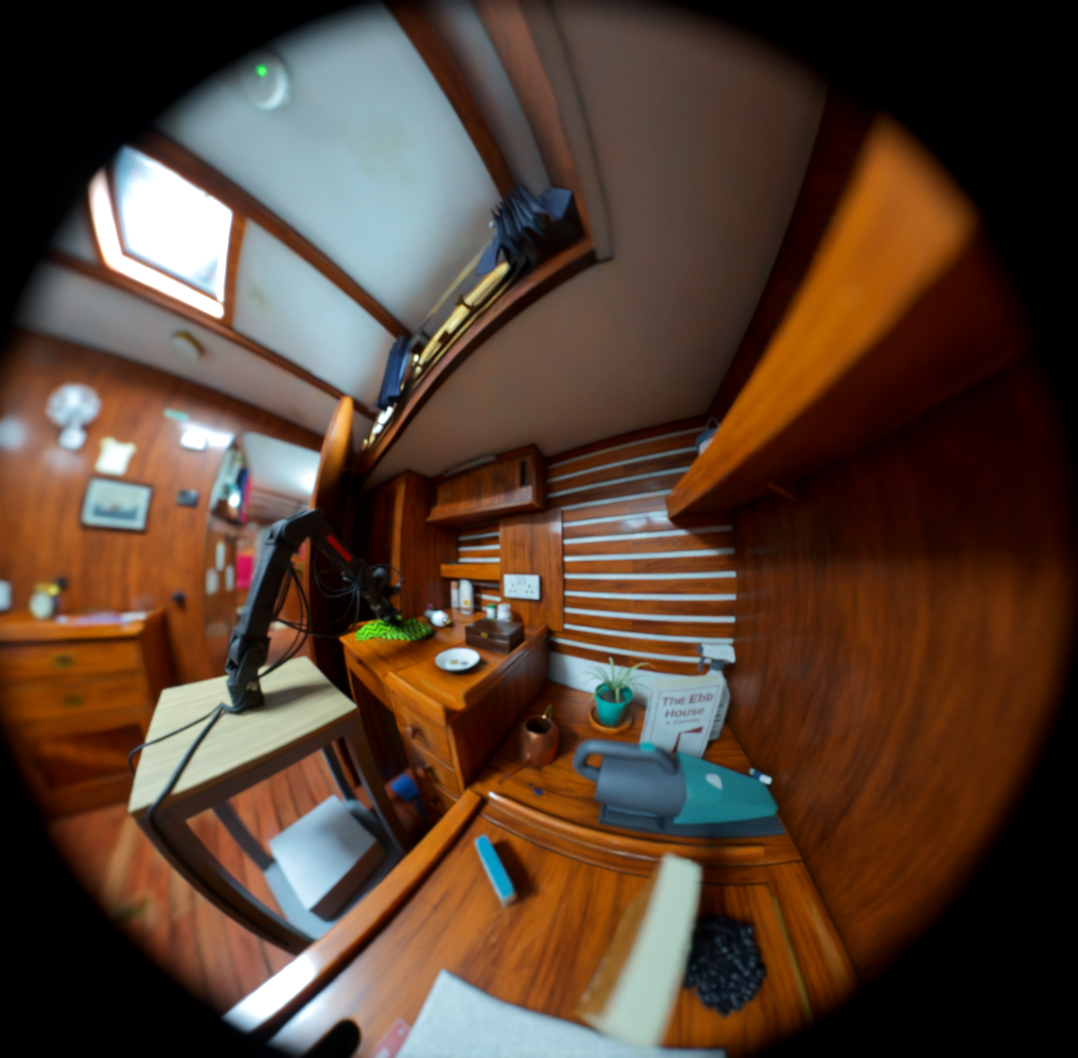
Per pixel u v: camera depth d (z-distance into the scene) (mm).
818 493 129
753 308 114
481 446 691
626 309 202
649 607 511
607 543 611
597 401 455
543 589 719
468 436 621
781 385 69
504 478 724
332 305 276
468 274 308
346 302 288
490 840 132
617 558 592
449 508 864
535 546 749
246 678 131
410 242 187
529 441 669
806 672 124
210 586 433
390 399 467
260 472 1074
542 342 291
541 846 125
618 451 599
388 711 554
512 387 417
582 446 685
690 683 262
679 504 382
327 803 183
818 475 124
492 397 449
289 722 144
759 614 267
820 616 122
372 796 184
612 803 163
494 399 457
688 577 454
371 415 813
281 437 660
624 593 563
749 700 233
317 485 478
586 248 119
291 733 129
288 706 171
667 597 486
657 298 169
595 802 192
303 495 1770
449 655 444
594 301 199
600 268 143
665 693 269
